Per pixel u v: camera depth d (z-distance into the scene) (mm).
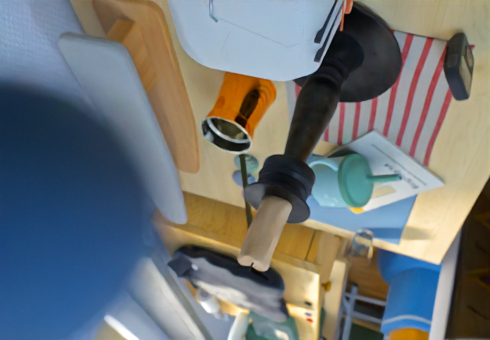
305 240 1053
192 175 1034
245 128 644
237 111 651
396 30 540
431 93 595
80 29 771
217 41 361
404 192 779
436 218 818
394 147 697
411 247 932
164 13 659
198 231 1097
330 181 717
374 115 666
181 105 803
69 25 745
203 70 728
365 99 631
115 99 686
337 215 937
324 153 786
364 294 3212
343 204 724
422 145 679
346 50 565
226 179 990
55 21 715
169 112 835
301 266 1020
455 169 697
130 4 649
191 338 1785
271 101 701
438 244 885
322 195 734
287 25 325
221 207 1126
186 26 361
